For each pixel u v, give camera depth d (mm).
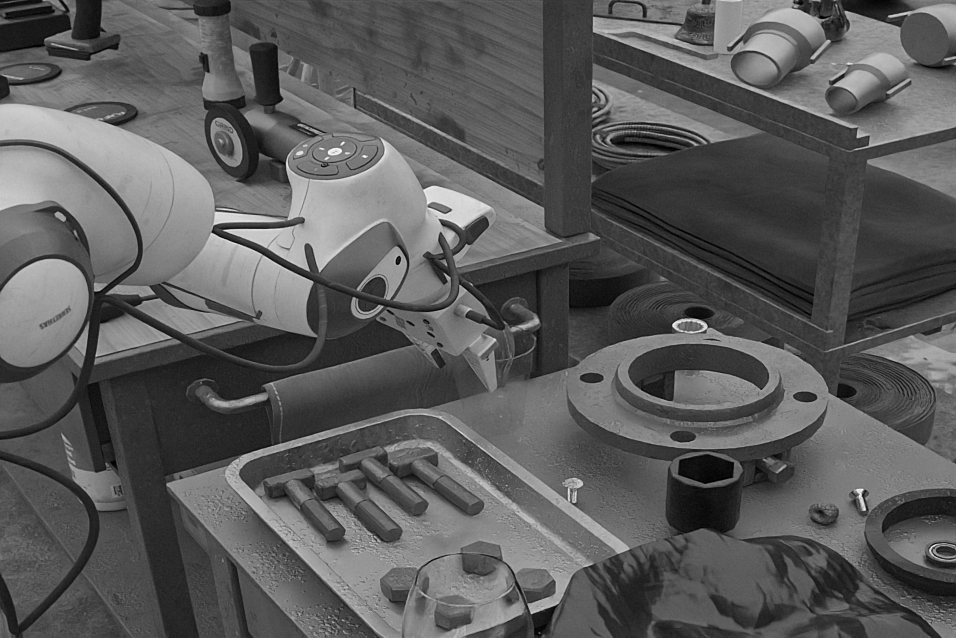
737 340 1539
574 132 1788
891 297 2350
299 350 1765
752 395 1556
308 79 3659
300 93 2376
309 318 1127
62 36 2408
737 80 2340
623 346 1531
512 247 1843
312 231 1125
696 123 3153
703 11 2489
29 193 824
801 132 2135
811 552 1280
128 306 925
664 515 1369
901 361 3195
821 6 2472
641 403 1407
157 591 1838
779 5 2720
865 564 1297
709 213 2528
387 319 1355
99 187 857
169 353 1644
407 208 1172
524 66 1819
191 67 2502
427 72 2022
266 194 2005
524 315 1828
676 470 1299
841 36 2514
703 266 2454
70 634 2430
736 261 2444
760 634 1212
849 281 2214
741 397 1552
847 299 2233
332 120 2256
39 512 2411
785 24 2279
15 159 826
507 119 1896
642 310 2993
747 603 1223
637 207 2627
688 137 3007
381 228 1148
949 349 3236
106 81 2447
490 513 1368
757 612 1220
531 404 1547
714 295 2448
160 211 903
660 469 1436
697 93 2295
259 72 1995
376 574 1290
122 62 2536
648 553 1245
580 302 3151
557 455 1461
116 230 881
